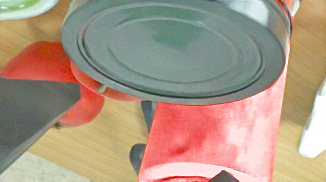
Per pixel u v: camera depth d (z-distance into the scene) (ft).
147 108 1.776
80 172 2.316
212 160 1.019
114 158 2.186
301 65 1.613
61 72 1.571
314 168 2.042
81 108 1.594
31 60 1.582
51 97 0.389
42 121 0.321
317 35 1.510
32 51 1.605
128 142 2.078
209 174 1.031
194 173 1.035
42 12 1.465
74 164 2.269
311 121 1.605
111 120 1.977
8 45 1.725
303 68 1.622
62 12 1.576
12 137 0.267
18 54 1.619
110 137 2.067
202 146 1.034
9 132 0.271
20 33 1.673
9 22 1.641
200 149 1.031
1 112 0.293
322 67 1.607
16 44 1.716
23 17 1.489
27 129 0.291
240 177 1.027
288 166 2.055
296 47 1.557
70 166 2.287
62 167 2.318
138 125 1.978
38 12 1.466
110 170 2.267
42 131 0.358
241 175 1.024
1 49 1.746
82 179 2.352
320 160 1.994
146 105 1.771
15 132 0.276
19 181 2.198
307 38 1.524
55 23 1.617
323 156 1.971
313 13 1.450
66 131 2.077
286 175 2.108
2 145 0.250
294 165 2.044
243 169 1.026
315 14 1.451
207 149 1.030
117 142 2.088
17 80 0.378
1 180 2.159
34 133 0.292
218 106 1.075
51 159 2.263
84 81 1.466
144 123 1.963
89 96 1.601
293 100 1.745
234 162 1.025
